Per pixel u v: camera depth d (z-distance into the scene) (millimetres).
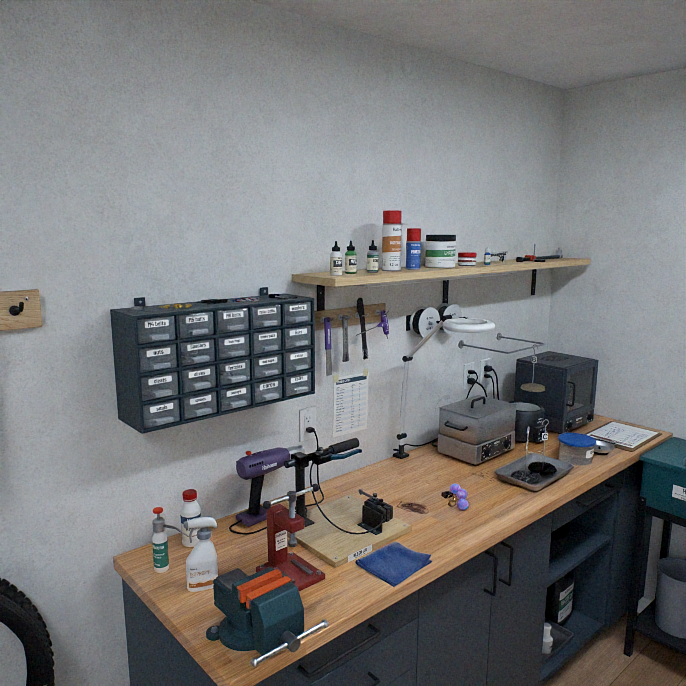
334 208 2017
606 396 2861
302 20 1826
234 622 1320
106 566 1672
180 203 1656
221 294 1783
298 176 1902
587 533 2554
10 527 1490
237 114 1730
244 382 1693
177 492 1784
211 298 1763
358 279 1838
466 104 2379
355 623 1424
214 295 1768
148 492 1722
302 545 1702
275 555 1572
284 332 1760
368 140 2071
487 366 2702
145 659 1618
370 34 2008
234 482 1914
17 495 1490
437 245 2184
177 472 1774
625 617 2830
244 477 1794
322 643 1359
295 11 1791
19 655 1551
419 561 1615
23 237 1413
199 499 1838
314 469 2133
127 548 1705
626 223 2689
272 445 1993
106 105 1491
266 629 1197
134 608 1633
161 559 1569
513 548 1872
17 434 1469
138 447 1682
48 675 1466
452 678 1827
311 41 1859
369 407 2271
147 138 1570
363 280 1852
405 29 1957
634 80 2587
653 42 2095
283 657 1286
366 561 1608
